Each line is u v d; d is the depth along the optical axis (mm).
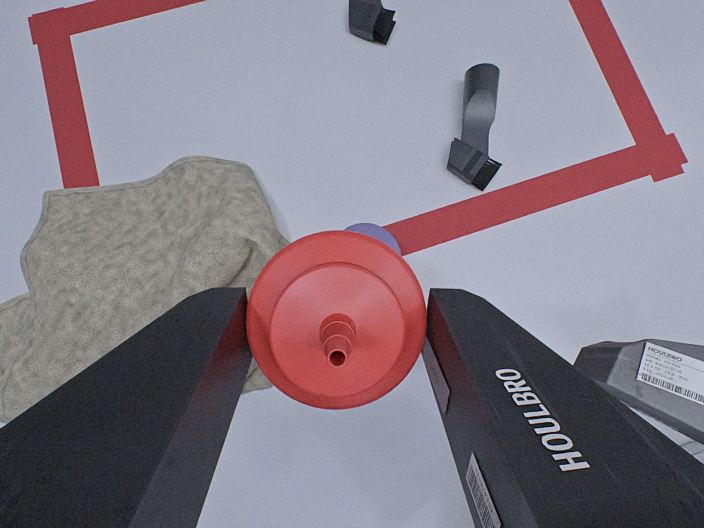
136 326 288
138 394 63
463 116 352
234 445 319
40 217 343
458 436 76
